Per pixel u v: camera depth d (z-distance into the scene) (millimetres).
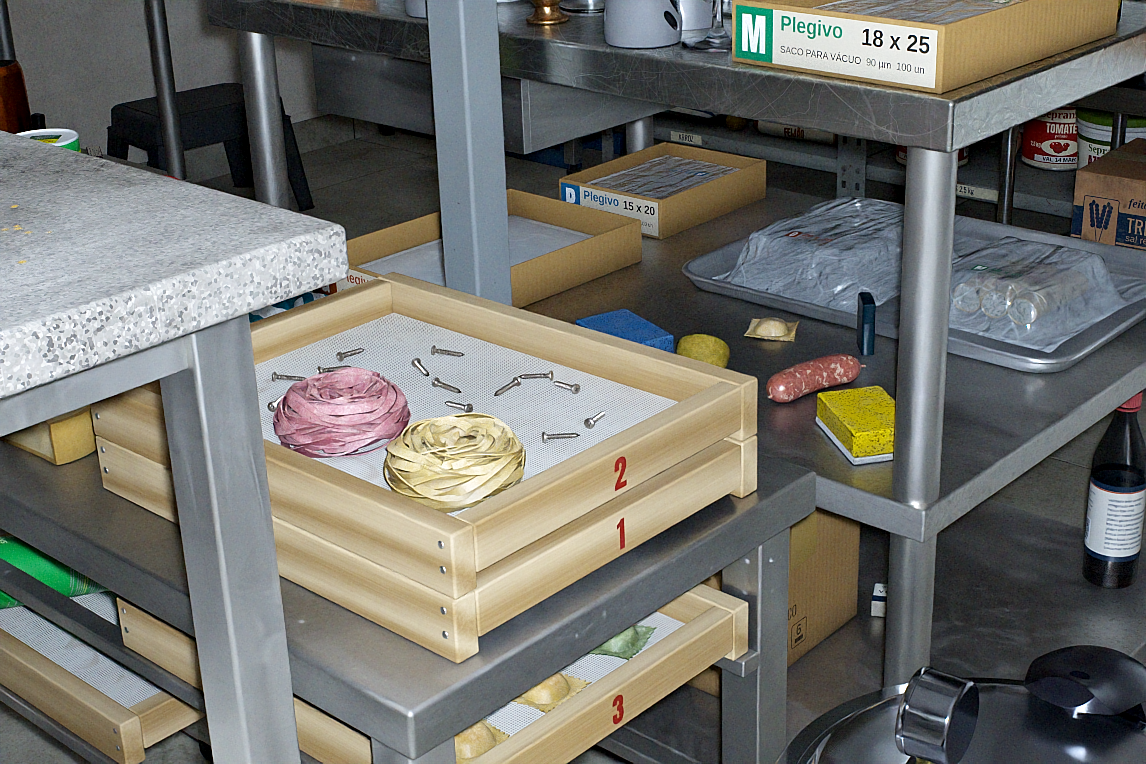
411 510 1015
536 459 1141
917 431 1338
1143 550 1990
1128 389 1602
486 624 1027
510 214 2078
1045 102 1309
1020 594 1906
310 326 1350
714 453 1178
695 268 1882
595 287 1872
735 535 1183
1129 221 2800
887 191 3965
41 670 1449
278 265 819
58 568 1551
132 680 1481
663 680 1200
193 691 1254
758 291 1779
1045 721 1188
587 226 1993
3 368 720
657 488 1131
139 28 4018
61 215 876
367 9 1620
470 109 1445
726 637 1249
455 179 1481
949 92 1227
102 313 750
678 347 1609
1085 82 1352
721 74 1338
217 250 812
